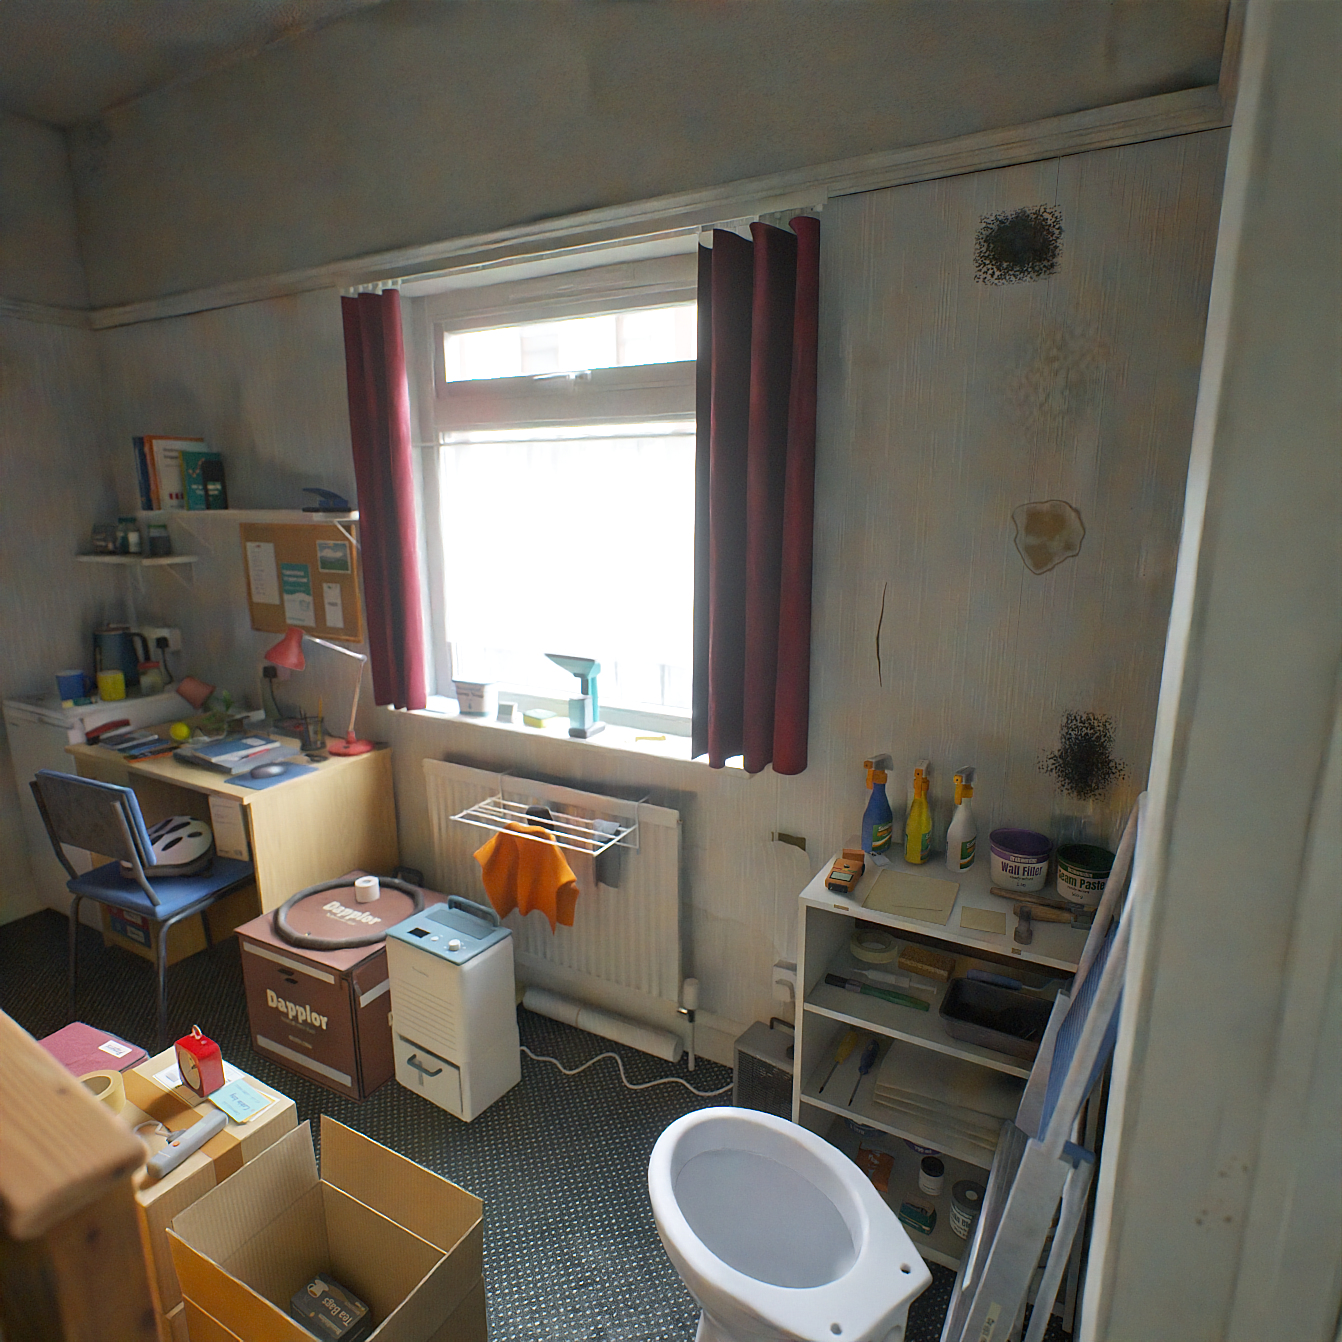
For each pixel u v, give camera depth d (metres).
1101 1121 1.854
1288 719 0.712
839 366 1.823
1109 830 1.731
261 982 2.283
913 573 1.829
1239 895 0.755
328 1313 1.467
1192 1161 0.819
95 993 2.667
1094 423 1.605
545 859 2.208
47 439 3.074
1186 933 0.783
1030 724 1.768
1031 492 1.682
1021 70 1.555
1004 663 1.771
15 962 2.845
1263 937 0.752
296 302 2.609
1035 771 1.781
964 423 1.720
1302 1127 0.756
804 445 1.768
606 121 1.983
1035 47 1.538
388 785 2.762
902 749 1.917
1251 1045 0.773
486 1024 2.100
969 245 1.653
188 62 2.568
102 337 3.154
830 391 1.843
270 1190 1.459
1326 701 0.696
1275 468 0.683
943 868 1.808
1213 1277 0.830
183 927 2.844
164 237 2.864
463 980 2.017
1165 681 0.792
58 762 2.870
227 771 2.491
